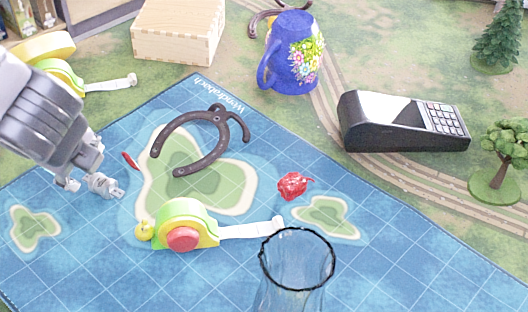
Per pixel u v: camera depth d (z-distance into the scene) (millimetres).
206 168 829
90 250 720
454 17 1157
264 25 1109
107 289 681
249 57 1032
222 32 1087
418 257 731
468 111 947
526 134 728
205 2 1043
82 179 785
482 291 699
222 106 870
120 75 981
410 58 1049
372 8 1170
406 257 731
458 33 1115
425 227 764
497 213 792
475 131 912
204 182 809
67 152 484
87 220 754
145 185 801
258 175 823
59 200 776
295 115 923
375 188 811
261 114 916
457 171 847
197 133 881
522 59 1060
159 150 834
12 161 828
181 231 683
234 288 689
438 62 1043
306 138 886
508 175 840
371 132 824
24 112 411
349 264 720
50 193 783
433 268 720
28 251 716
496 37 990
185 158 842
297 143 871
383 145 845
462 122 870
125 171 819
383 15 1152
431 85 993
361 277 706
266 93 961
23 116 410
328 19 1134
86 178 784
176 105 925
